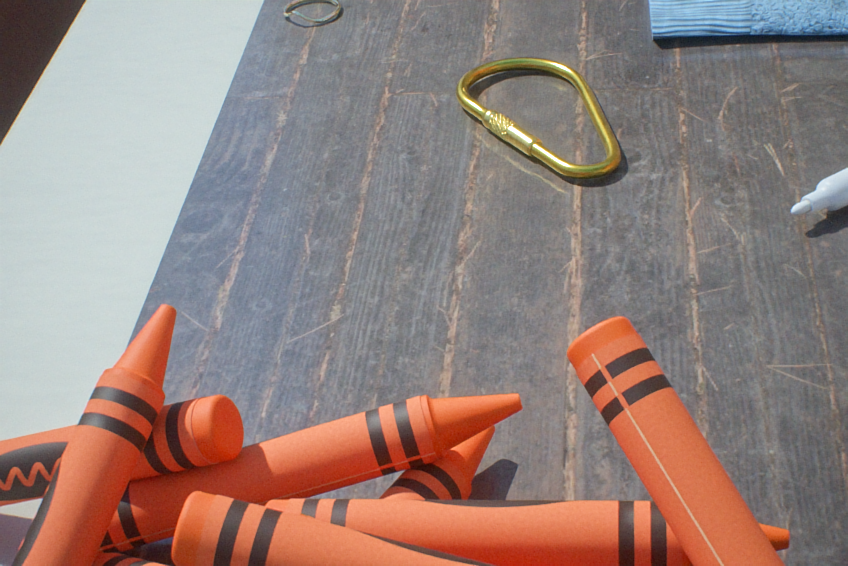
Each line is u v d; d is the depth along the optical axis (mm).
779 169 471
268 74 545
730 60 527
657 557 318
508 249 450
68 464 334
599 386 317
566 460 378
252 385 410
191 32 582
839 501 360
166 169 506
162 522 354
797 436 378
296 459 353
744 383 395
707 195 463
